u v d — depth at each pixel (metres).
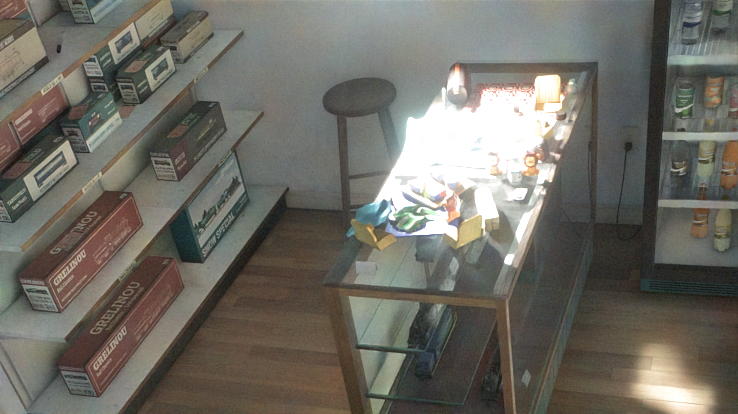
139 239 3.953
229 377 4.055
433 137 3.256
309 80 4.535
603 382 3.730
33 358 3.866
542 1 3.978
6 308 3.699
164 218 4.057
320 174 4.868
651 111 3.516
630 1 3.879
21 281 3.565
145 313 4.112
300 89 4.581
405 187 3.095
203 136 4.419
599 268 4.290
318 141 4.742
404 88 4.414
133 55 4.110
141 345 4.098
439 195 3.002
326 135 4.705
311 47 4.421
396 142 4.465
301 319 4.299
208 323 4.367
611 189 4.439
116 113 3.839
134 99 3.983
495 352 3.345
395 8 4.181
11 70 3.275
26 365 3.833
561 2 3.958
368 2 4.201
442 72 4.307
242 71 4.614
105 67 3.942
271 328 4.277
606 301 4.107
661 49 3.364
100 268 3.803
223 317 4.390
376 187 4.817
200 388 4.026
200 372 4.106
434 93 4.385
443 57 4.260
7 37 3.247
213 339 4.272
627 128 4.204
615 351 3.857
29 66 3.351
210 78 4.694
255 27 4.442
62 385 3.959
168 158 4.214
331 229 4.837
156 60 4.052
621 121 4.212
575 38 4.036
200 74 4.162
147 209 4.131
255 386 3.989
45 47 3.545
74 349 3.857
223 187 4.634
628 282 4.185
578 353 3.877
